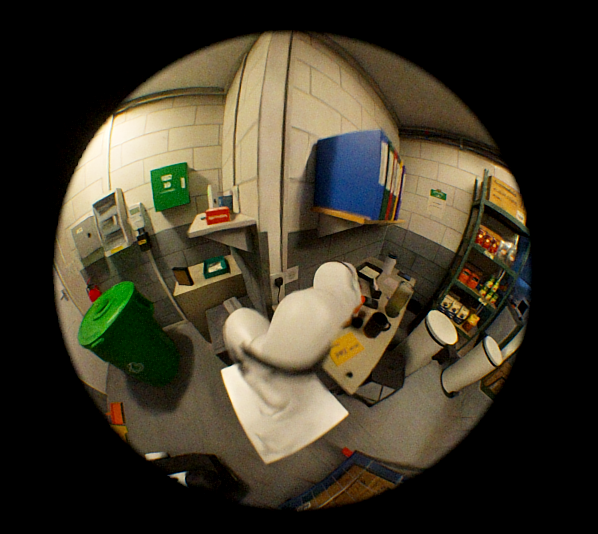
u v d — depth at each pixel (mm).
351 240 921
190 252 1015
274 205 456
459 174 398
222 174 850
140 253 675
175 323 1145
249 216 513
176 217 799
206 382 755
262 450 180
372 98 325
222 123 584
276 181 410
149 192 539
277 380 124
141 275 736
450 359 681
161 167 459
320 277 236
